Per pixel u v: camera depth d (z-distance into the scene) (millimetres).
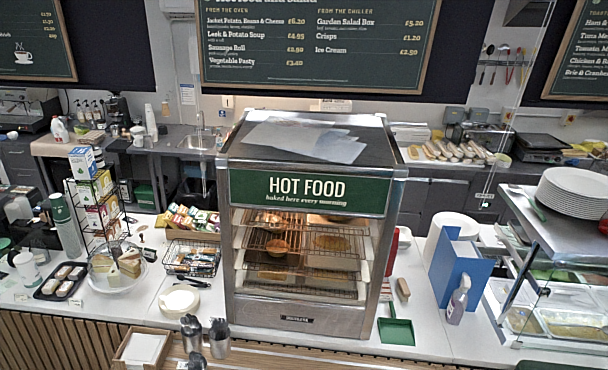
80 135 3866
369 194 1311
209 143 3893
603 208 1499
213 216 2413
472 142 3305
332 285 1675
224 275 1606
